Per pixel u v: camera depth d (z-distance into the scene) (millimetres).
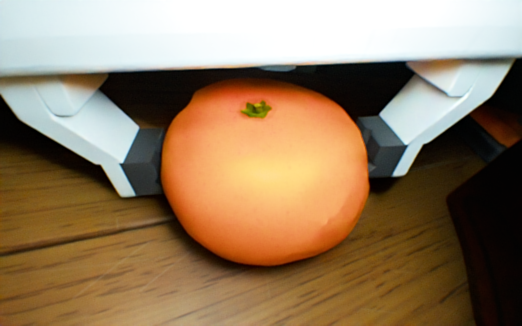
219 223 59
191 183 60
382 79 257
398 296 91
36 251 71
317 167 59
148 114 125
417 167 157
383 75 539
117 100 126
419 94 77
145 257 78
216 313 72
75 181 89
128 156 73
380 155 79
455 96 64
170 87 146
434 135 75
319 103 75
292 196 58
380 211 120
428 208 131
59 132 60
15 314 60
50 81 52
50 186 86
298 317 77
